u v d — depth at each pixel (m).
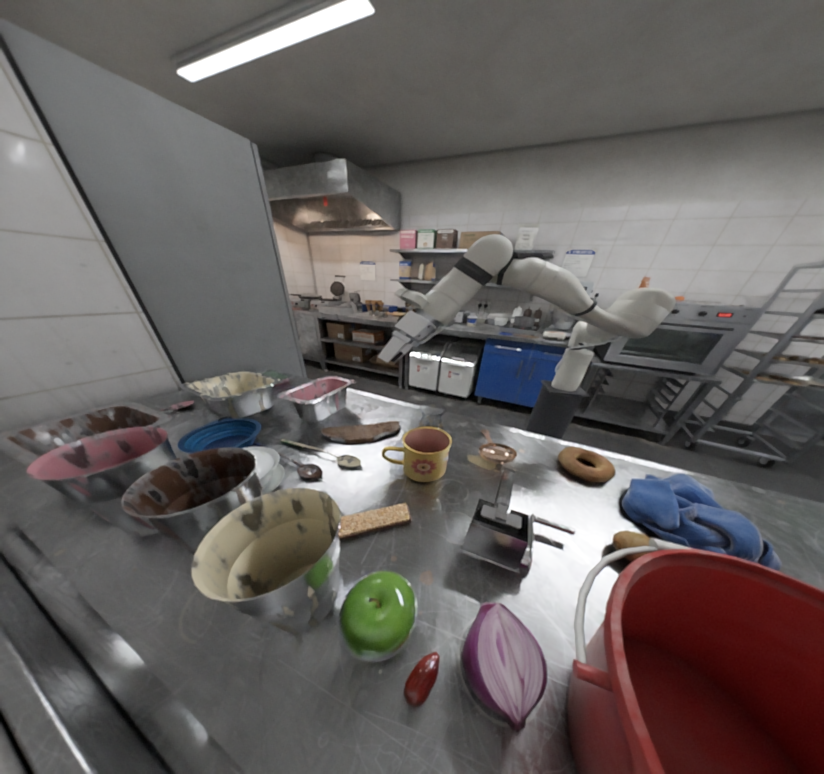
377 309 3.056
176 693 0.216
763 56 1.095
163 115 0.596
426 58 1.201
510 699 0.202
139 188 0.598
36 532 0.338
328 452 0.508
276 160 2.358
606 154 1.753
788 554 0.369
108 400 0.646
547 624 0.276
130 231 0.606
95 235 0.553
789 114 1.412
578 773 0.188
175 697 0.214
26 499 0.384
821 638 0.187
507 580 0.315
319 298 3.085
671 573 0.214
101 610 0.266
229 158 0.724
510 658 0.225
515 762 0.194
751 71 1.169
